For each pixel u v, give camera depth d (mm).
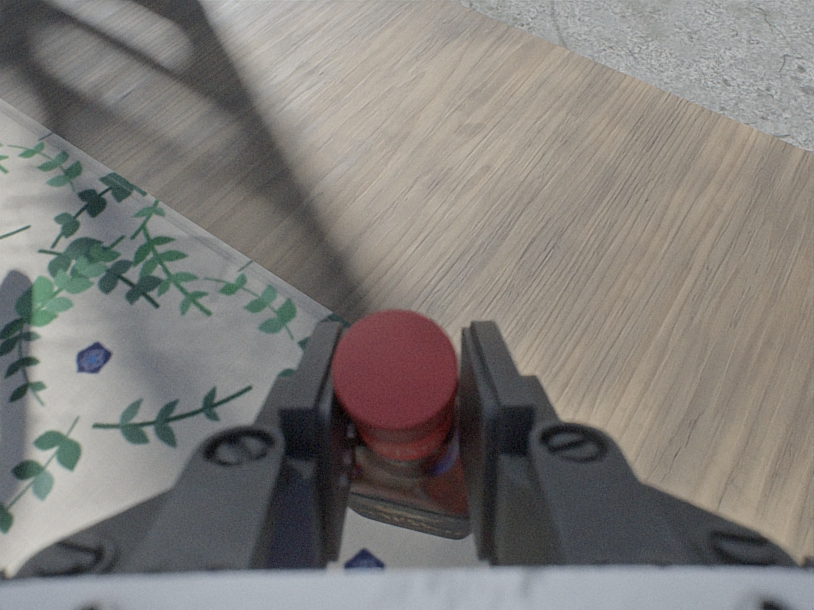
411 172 388
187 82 430
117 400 305
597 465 70
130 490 282
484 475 85
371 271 348
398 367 86
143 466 288
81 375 312
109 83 429
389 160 393
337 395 85
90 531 66
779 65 1232
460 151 398
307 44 453
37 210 368
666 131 409
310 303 336
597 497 64
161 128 406
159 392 308
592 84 433
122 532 66
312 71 438
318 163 391
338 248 356
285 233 362
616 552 55
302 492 76
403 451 99
